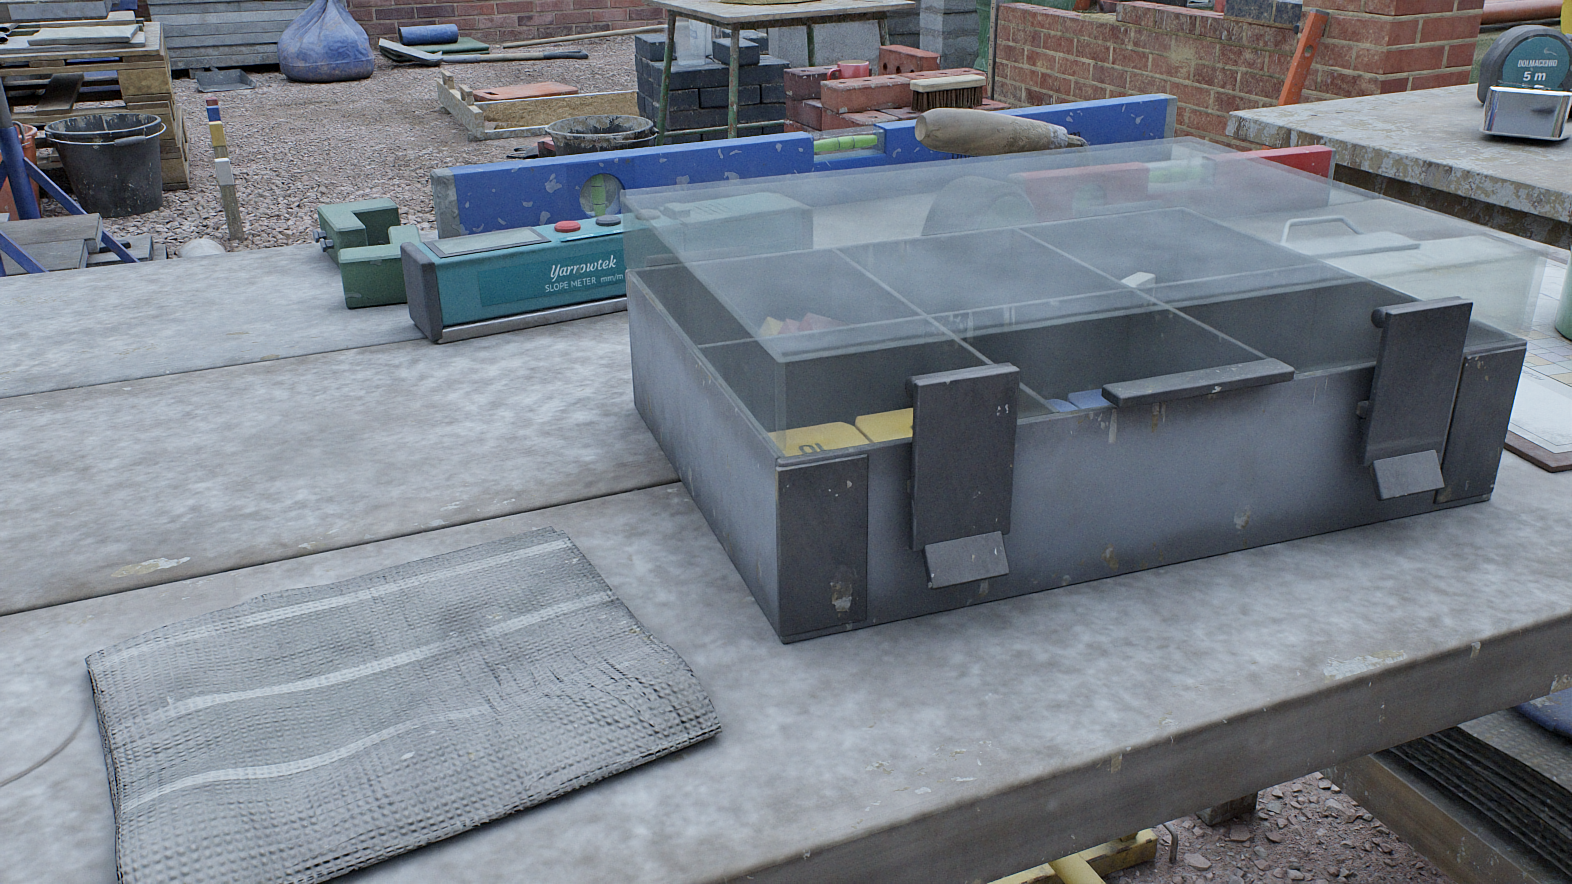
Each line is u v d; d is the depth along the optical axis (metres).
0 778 0.380
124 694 0.400
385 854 0.342
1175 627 0.443
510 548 0.485
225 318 0.749
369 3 7.254
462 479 0.554
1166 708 0.402
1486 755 1.166
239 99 5.981
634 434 0.594
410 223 3.957
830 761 0.380
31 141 3.886
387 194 4.283
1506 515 0.513
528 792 0.361
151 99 4.255
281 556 0.498
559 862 0.344
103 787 0.375
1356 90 3.630
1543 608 0.452
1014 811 0.376
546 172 0.869
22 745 0.394
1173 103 1.064
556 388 0.646
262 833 0.341
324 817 0.348
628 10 7.834
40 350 0.704
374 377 0.663
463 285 0.701
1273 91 4.062
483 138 5.081
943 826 0.367
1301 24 3.770
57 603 0.471
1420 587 0.465
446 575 0.466
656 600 0.463
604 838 0.352
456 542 0.503
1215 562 0.482
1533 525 0.506
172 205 4.184
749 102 4.417
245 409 0.627
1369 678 0.420
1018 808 0.376
